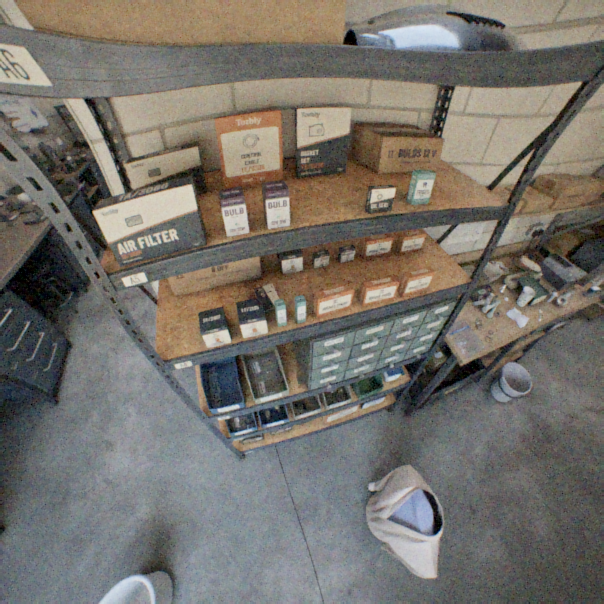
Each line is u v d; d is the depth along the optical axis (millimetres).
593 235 1623
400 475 1134
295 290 924
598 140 1210
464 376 2084
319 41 350
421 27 426
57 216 356
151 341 2308
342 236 605
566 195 1167
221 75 306
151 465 1621
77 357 2157
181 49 272
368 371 1228
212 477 1608
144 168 577
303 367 1163
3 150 302
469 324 1320
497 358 1769
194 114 671
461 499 1483
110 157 667
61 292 2728
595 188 1213
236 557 1297
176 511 1442
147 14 277
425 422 1860
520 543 1328
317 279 958
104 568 1254
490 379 2060
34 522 1382
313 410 1420
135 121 626
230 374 1230
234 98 677
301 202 642
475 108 885
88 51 254
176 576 1233
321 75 342
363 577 1241
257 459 1707
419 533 907
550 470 1564
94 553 1291
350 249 983
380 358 1165
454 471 1607
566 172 1318
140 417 1847
